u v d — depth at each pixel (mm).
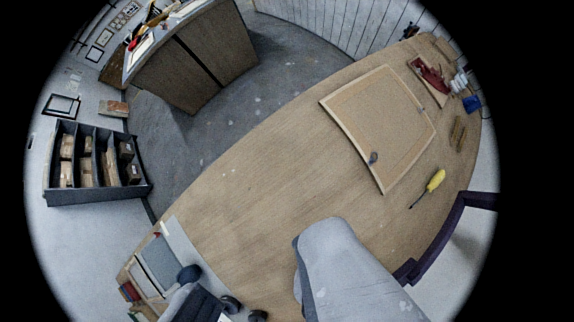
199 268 341
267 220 304
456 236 118
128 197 1282
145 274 415
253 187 311
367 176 256
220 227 330
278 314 298
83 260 405
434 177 186
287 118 293
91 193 715
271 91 1203
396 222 235
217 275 336
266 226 305
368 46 681
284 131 295
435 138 192
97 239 666
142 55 482
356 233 260
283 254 297
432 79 153
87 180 737
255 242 311
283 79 1176
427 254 108
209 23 553
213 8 440
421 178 214
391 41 429
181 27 458
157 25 511
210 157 1338
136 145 1672
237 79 1280
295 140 290
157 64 621
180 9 438
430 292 97
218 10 474
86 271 375
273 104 1201
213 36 685
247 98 1255
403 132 217
